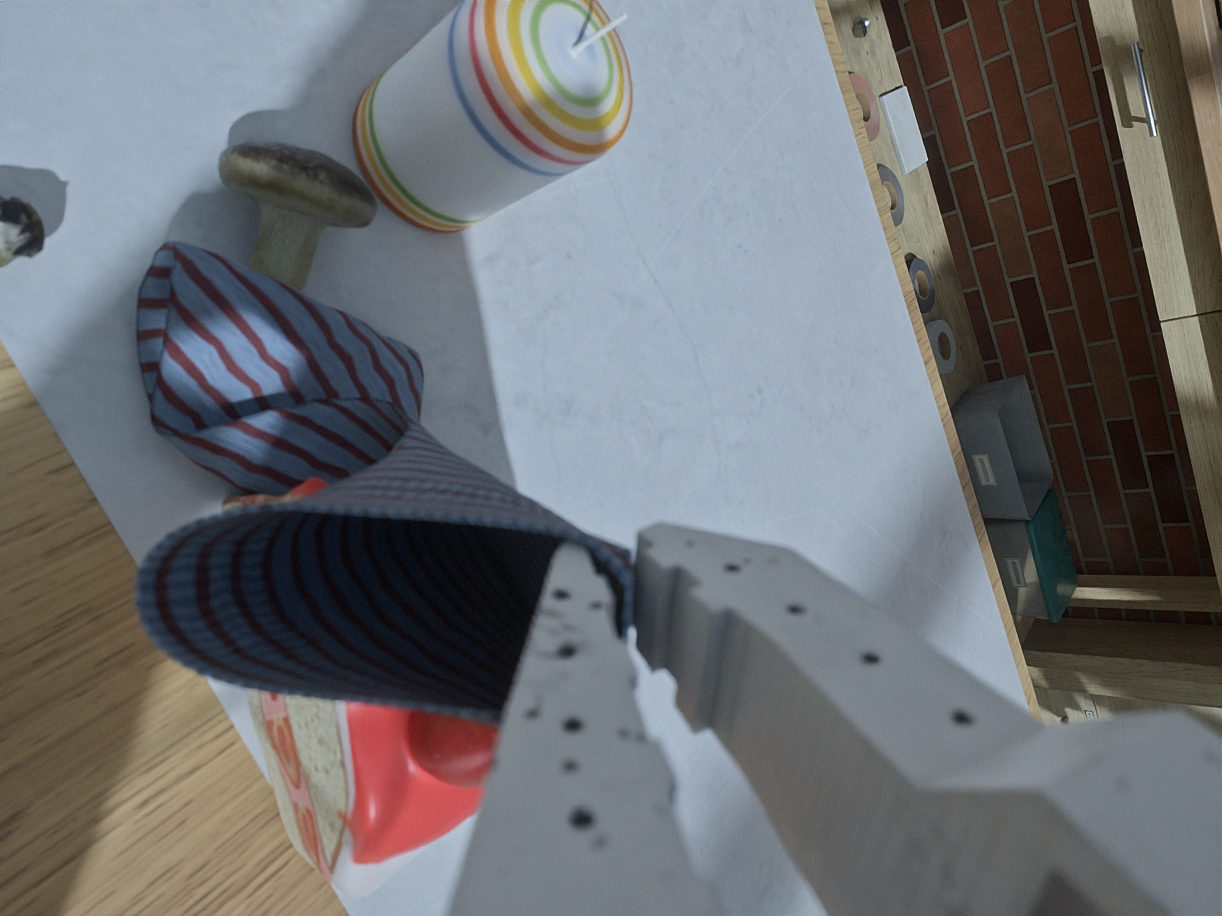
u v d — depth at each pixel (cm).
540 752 6.7
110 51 19.7
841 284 43.0
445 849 24.0
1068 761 5.6
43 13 18.8
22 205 16.8
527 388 27.7
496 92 19.2
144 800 18.8
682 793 31.1
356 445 20.8
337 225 22.2
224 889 19.8
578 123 20.3
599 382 30.1
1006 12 196.1
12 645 17.4
